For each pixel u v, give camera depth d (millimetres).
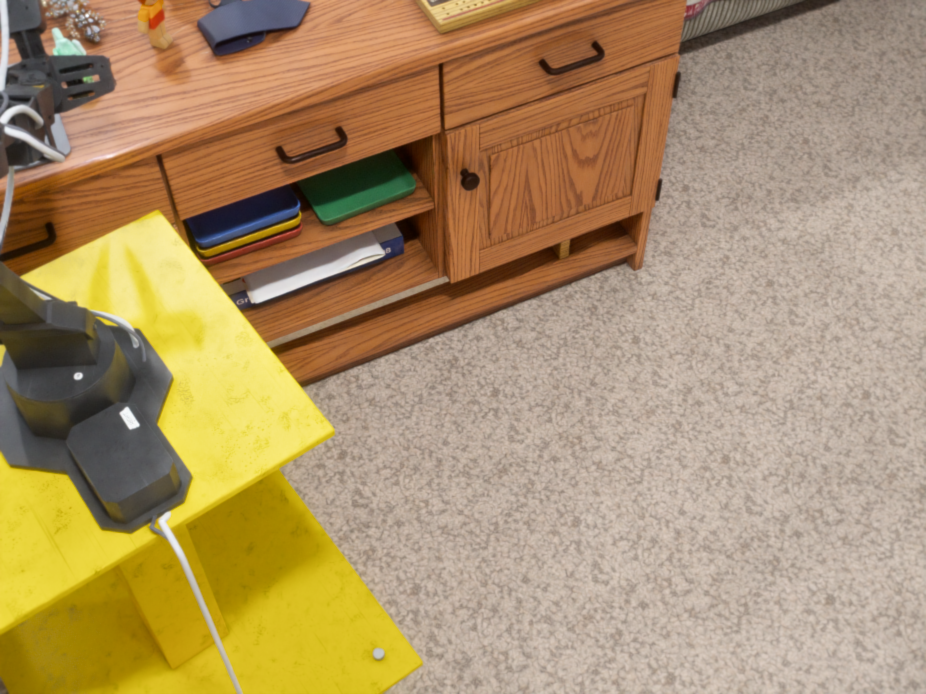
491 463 2088
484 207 1967
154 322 1453
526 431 2127
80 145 1545
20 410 1331
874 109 2623
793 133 2580
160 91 1607
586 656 1872
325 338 2165
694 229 2415
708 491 2048
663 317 2279
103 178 1574
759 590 1936
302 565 1960
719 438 2113
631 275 2344
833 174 2504
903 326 2258
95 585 1943
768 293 2311
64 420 1309
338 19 1695
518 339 2252
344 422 2144
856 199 2459
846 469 2071
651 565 1965
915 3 2844
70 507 1299
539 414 2149
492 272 2254
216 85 1613
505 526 2013
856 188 2478
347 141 1681
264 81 1616
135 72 1631
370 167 1983
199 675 1849
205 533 1998
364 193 1947
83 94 1406
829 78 2686
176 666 1853
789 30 2790
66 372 1308
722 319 2274
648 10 1800
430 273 2071
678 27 1857
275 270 2015
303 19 1696
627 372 2202
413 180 1939
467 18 1672
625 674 1854
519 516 2024
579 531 2005
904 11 2827
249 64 1638
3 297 1135
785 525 2007
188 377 1403
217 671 1852
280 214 1837
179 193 1652
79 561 1260
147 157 1561
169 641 1788
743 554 1975
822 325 2262
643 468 2078
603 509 2030
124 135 1556
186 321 1454
